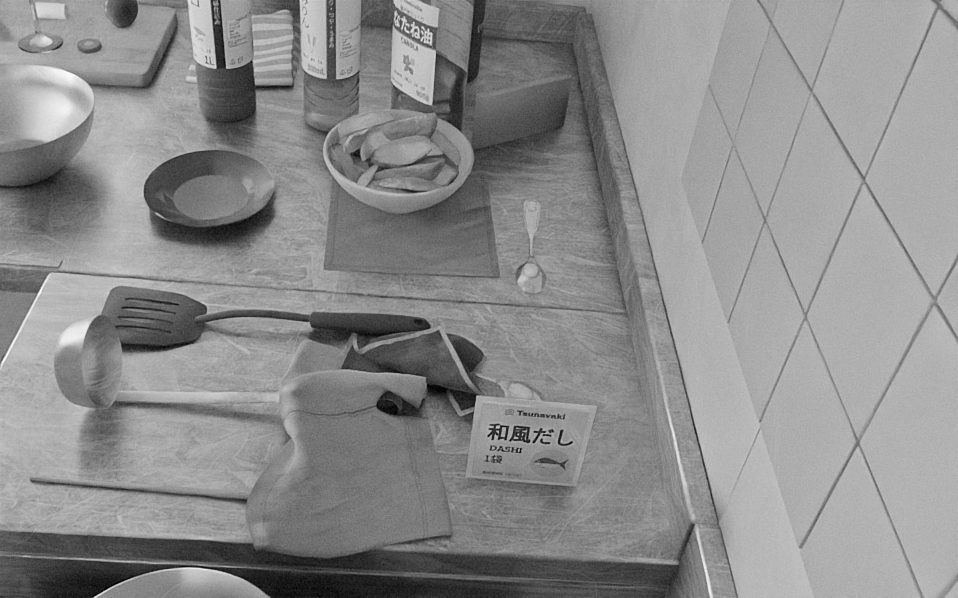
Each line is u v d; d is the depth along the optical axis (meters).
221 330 0.897
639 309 0.919
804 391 0.566
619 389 0.890
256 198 1.042
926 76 0.451
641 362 0.898
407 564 0.746
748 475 0.661
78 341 0.757
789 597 0.580
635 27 1.115
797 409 0.575
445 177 1.059
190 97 1.219
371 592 0.769
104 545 0.727
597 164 1.185
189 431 0.799
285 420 0.778
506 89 1.164
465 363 0.885
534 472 0.782
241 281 0.953
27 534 0.717
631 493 0.797
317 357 0.871
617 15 1.227
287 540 0.714
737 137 0.716
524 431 0.750
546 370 0.900
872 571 0.472
